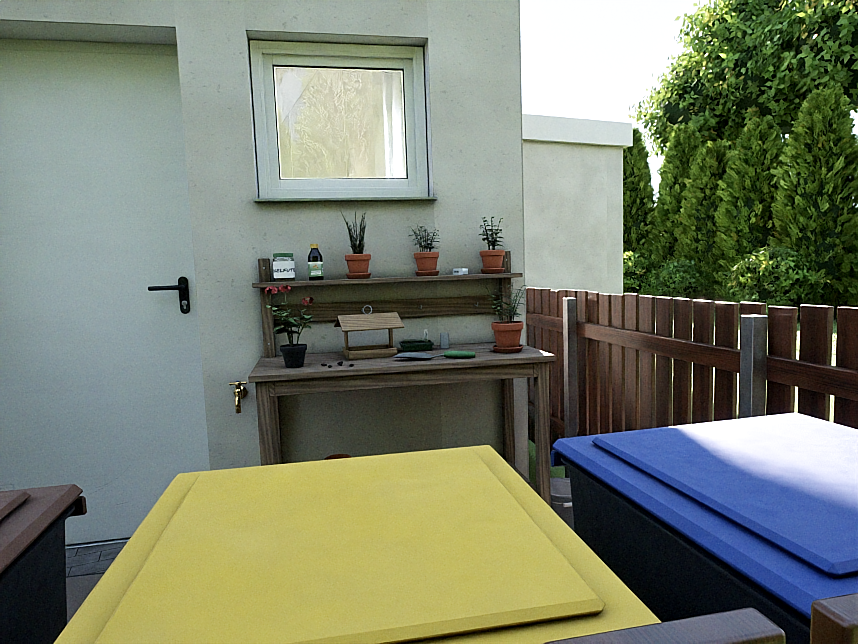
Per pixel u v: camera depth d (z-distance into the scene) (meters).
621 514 0.775
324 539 0.586
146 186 2.517
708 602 0.618
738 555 0.556
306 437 2.572
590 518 0.865
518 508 0.644
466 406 2.707
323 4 2.416
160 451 2.632
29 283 2.463
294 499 0.693
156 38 2.421
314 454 2.586
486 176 2.623
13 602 0.647
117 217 2.506
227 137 2.391
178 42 2.321
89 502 2.592
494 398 2.730
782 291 10.140
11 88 2.382
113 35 2.376
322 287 2.524
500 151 2.625
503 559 0.533
